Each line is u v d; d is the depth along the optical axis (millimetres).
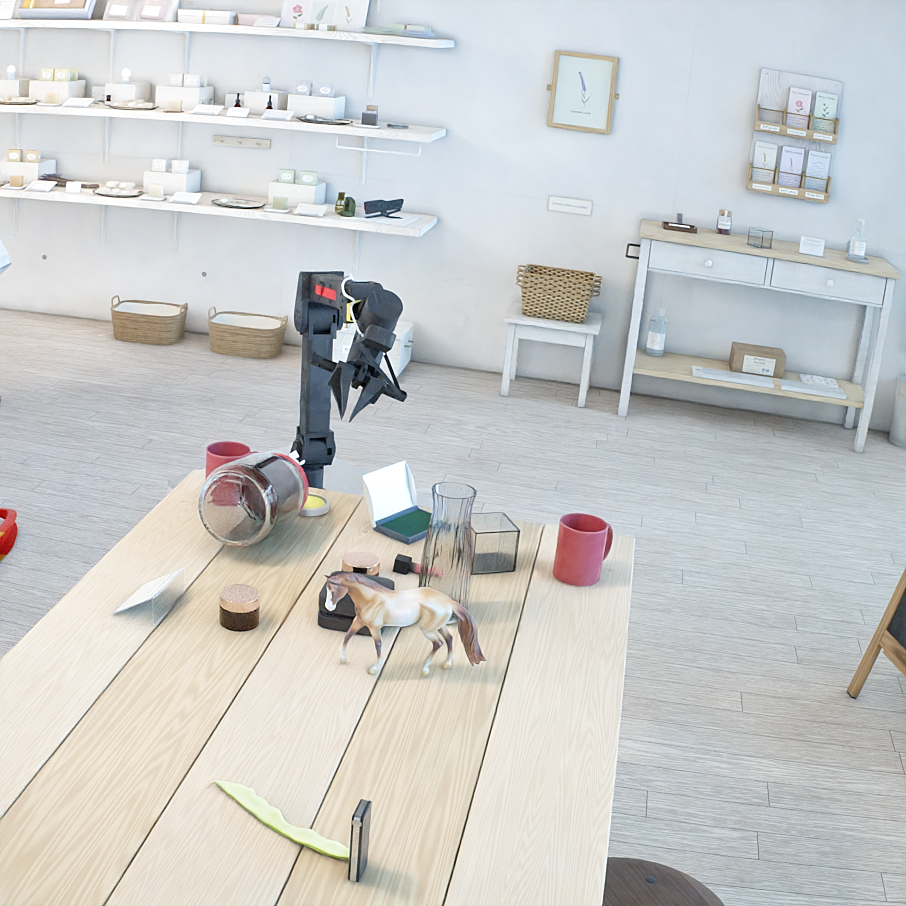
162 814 1325
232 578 1904
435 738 1539
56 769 1375
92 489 4013
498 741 1545
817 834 2572
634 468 4716
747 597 3718
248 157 5611
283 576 1930
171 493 2193
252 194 5668
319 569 1966
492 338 5706
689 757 2849
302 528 2110
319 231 5675
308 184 5413
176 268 5855
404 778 1449
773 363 5309
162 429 4620
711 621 3544
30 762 1379
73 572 3434
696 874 2422
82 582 1831
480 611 1884
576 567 1987
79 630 1693
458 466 4554
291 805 1373
